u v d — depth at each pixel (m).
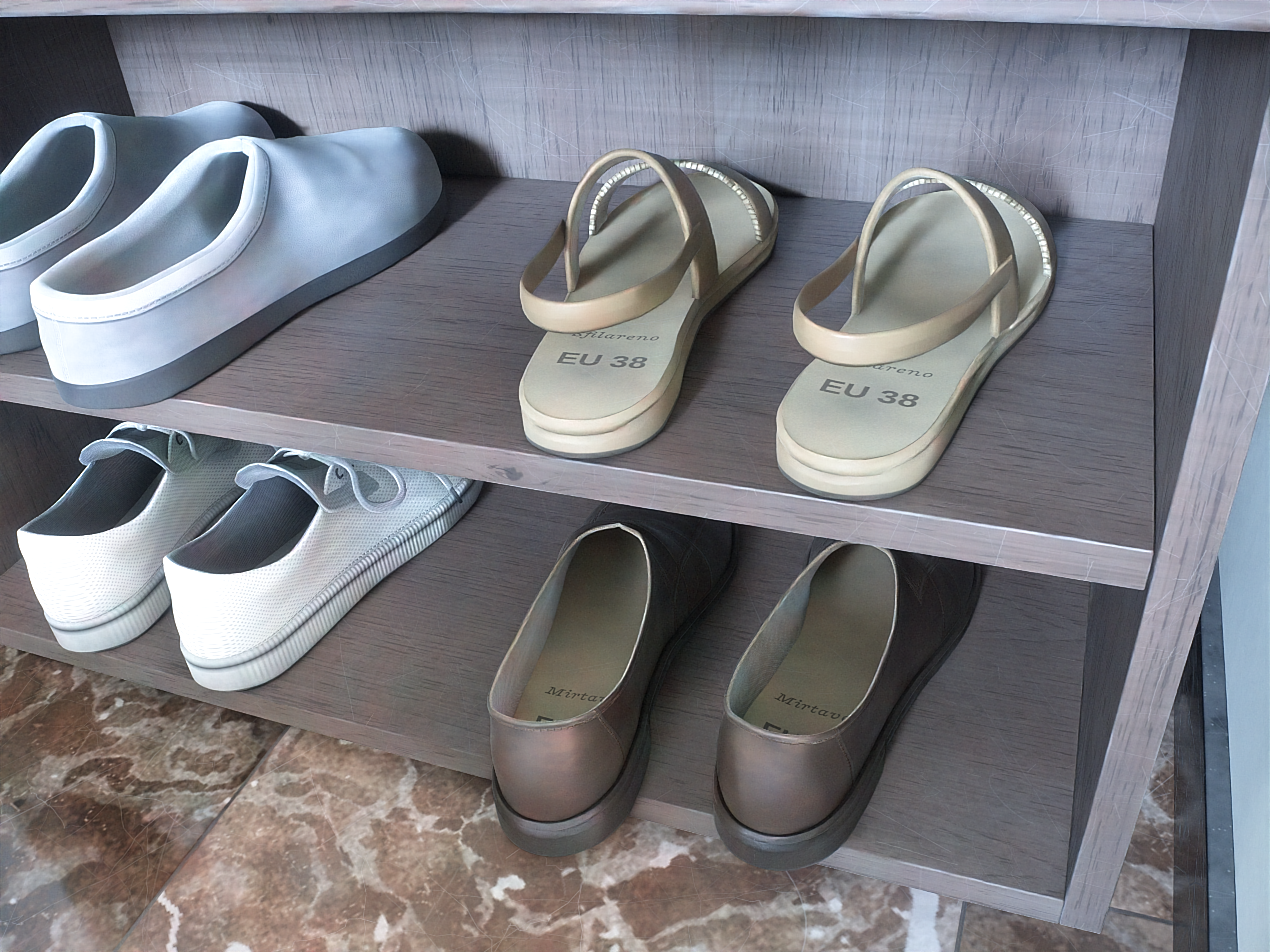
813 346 0.384
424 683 0.624
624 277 0.540
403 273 0.599
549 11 0.307
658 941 0.549
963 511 0.399
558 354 0.473
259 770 0.657
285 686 0.630
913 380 0.437
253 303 0.535
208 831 0.623
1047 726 0.564
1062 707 0.573
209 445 0.722
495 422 0.471
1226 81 0.367
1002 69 0.564
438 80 0.682
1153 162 0.563
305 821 0.624
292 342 0.545
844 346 0.375
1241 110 0.325
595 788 0.509
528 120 0.676
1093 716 0.501
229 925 0.573
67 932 0.575
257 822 0.626
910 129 0.599
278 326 0.560
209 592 0.587
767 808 0.483
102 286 0.537
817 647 0.595
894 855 0.511
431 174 0.633
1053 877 0.495
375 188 0.589
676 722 0.587
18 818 0.639
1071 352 0.481
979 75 0.570
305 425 0.487
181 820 0.631
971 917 0.545
